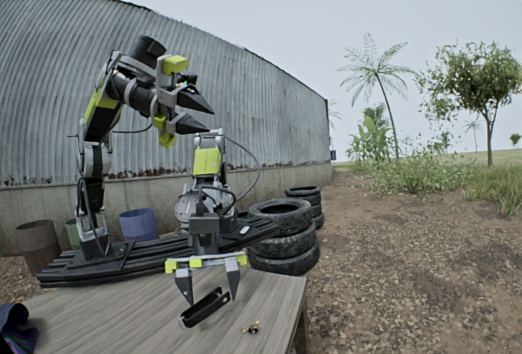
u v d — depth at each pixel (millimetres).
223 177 451
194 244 231
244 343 126
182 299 191
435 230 1263
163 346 79
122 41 1064
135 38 1224
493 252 528
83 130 130
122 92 127
